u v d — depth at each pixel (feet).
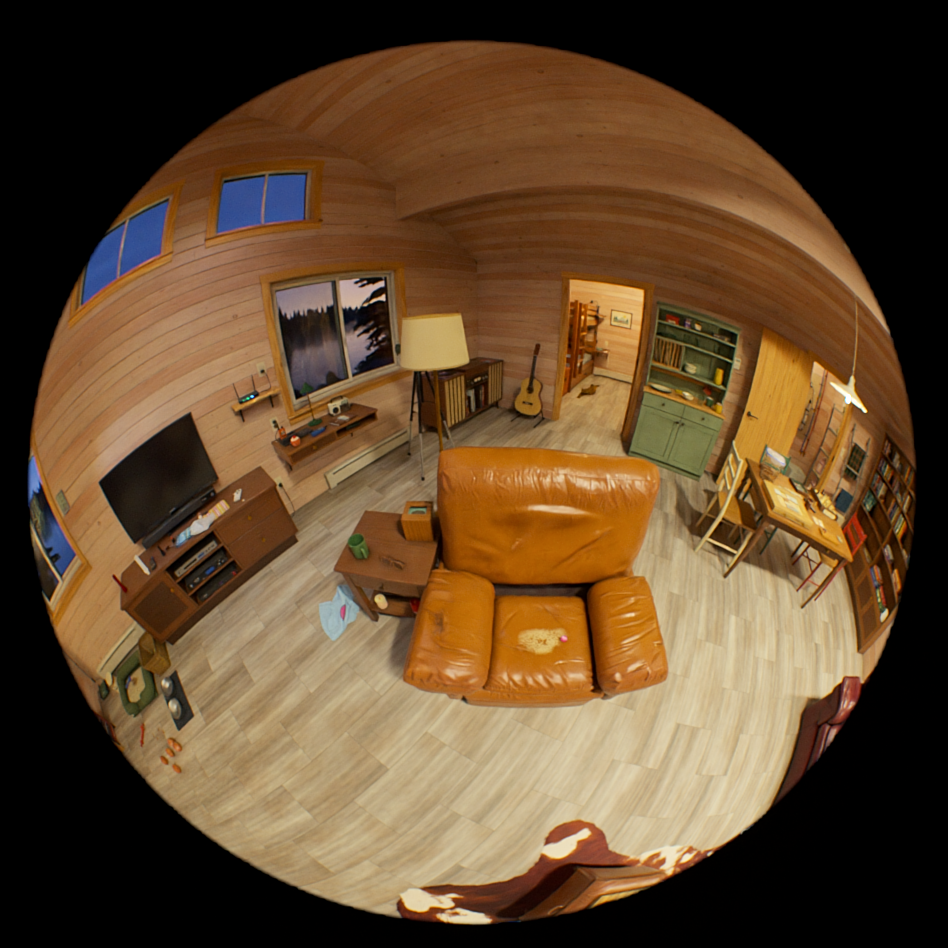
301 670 3.847
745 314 5.059
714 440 7.260
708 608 4.458
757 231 1.828
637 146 1.733
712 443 7.357
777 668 2.414
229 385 4.737
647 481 3.183
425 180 4.825
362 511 7.646
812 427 6.359
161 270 1.667
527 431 11.495
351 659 4.220
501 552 3.628
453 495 3.452
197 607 3.944
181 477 3.955
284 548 6.259
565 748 2.839
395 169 4.344
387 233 6.262
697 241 3.909
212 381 4.286
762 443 6.395
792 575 4.219
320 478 8.132
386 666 4.183
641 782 1.900
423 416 10.924
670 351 7.365
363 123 1.997
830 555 2.343
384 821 1.663
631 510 3.264
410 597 4.898
